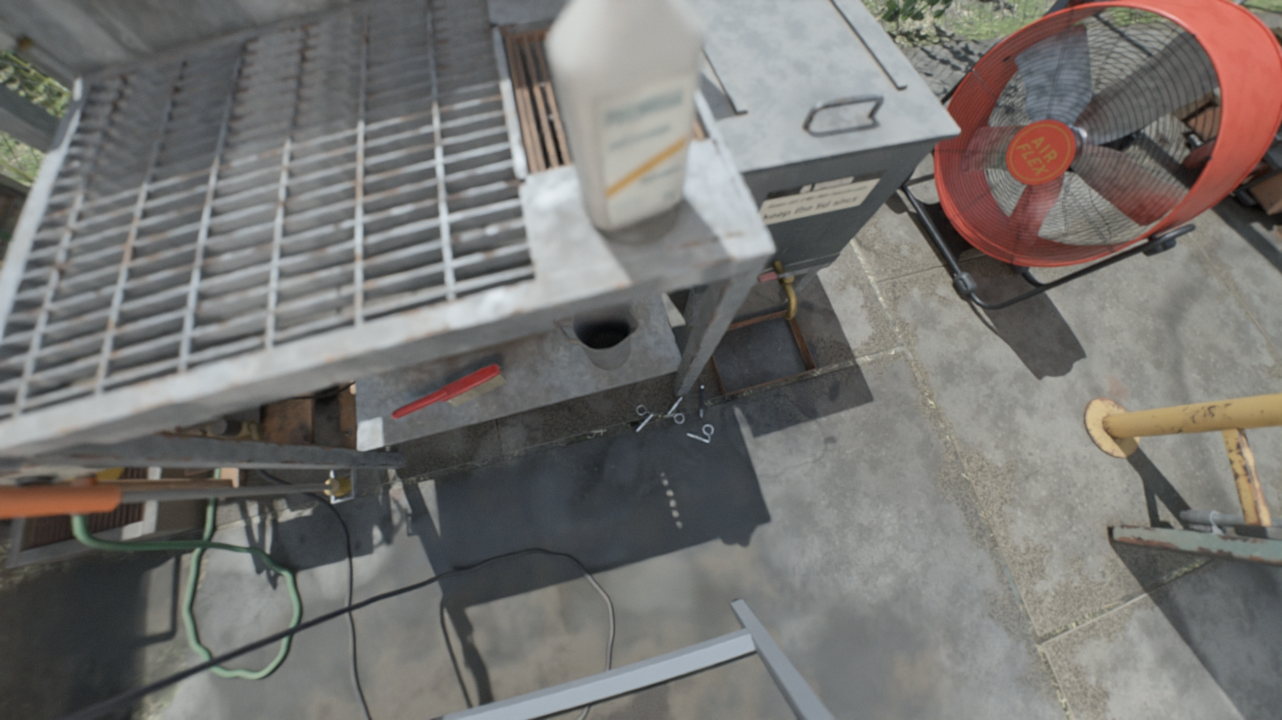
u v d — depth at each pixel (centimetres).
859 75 60.4
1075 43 84.3
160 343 35.8
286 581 97.4
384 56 49.6
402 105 46.1
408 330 36.0
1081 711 86.6
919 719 87.1
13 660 89.0
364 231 41.8
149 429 42.2
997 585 96.7
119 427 35.4
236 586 96.7
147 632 92.3
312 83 47.7
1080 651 91.0
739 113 56.8
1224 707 85.5
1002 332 120.5
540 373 97.9
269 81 50.1
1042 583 96.6
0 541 99.0
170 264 40.6
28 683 87.4
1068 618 93.6
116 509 92.8
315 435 110.2
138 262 38.9
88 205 41.7
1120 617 93.3
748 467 107.6
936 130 56.6
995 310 123.1
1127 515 101.7
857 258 129.2
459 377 97.6
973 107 112.2
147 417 35.2
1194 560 97.3
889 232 132.7
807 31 64.0
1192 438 108.7
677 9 22.2
